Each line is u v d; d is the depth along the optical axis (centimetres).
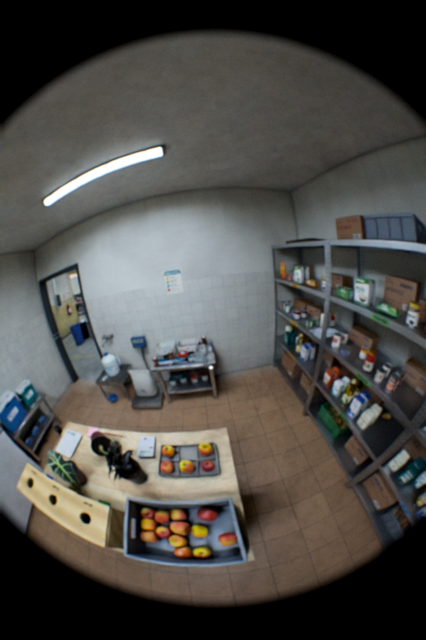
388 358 84.7
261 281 226.2
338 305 156.2
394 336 81.7
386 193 53.2
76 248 179.1
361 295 84.4
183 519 30.5
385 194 54.7
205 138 73.9
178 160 101.5
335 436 109.3
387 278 73.0
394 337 81.7
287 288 233.1
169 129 57.0
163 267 207.3
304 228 187.4
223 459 64.8
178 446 72.4
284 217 199.2
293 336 216.2
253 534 46.4
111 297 210.6
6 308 106.1
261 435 151.0
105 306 213.4
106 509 22.7
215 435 80.3
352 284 128.9
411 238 35.6
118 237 186.0
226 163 116.3
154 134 58.6
